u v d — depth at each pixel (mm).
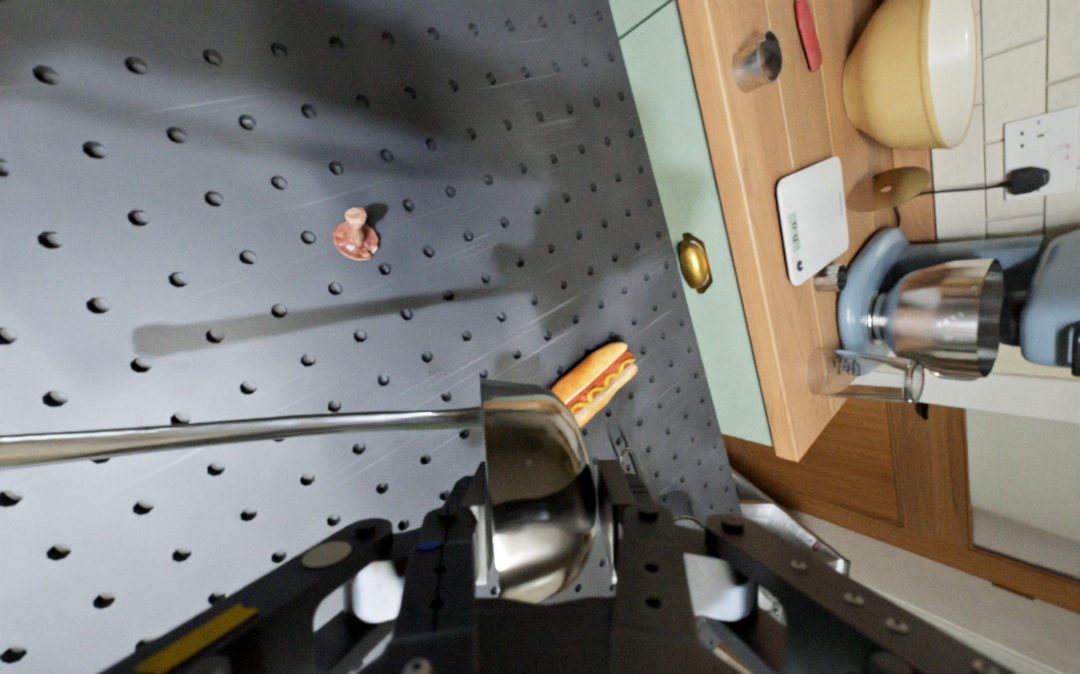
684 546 98
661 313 668
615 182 596
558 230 544
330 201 393
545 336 557
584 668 60
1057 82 719
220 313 352
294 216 378
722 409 845
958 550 1427
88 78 301
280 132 368
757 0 592
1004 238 783
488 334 496
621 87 592
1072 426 1082
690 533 103
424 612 64
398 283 433
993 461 1249
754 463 1976
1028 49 722
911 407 1334
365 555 91
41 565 302
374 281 420
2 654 296
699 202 677
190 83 333
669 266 673
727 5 554
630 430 643
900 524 1551
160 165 326
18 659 300
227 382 357
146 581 335
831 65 730
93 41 302
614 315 610
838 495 1705
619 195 602
